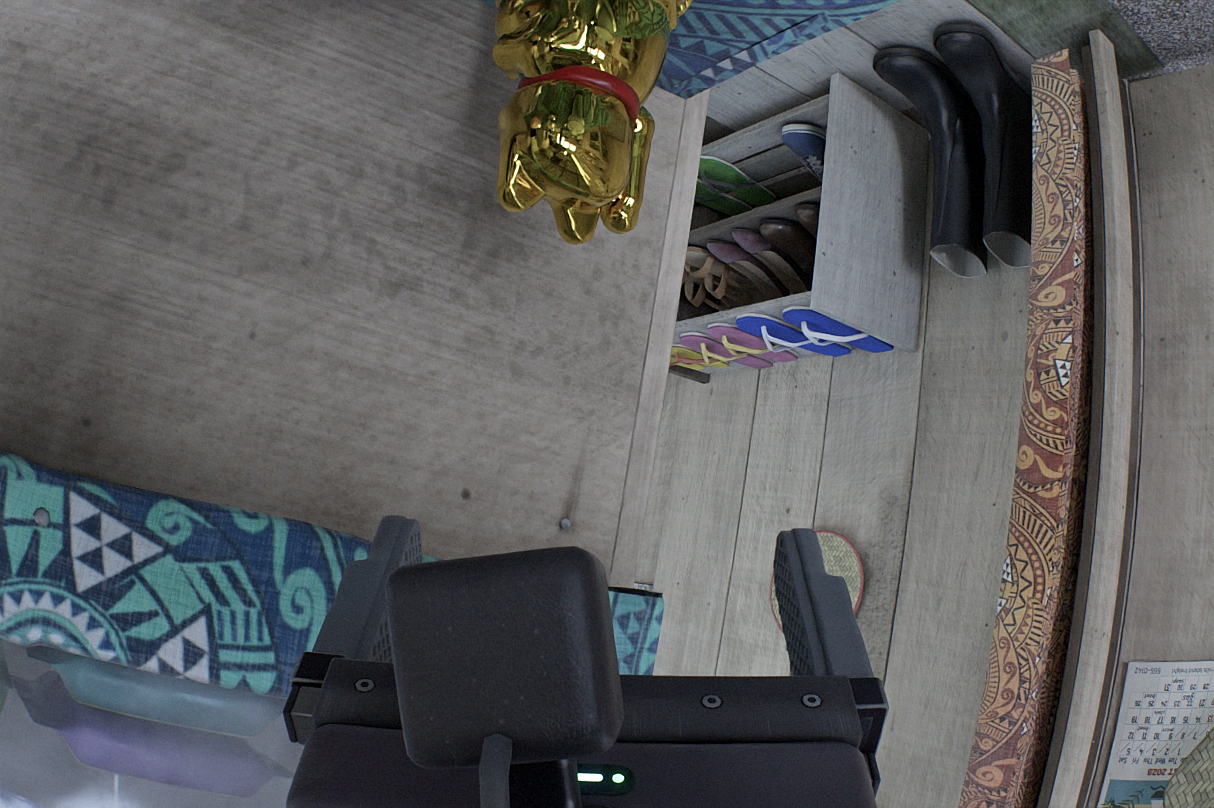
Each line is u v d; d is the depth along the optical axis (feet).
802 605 0.816
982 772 4.521
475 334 1.586
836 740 0.614
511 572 0.349
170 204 1.320
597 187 1.274
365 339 1.479
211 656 1.143
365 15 1.520
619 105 1.293
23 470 1.027
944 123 6.124
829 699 0.644
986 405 5.999
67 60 1.227
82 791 1.964
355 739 0.591
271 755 2.285
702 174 7.794
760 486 7.556
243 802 2.219
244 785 1.387
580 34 1.248
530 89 1.261
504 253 1.630
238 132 1.387
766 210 6.740
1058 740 4.369
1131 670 4.583
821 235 6.202
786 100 6.967
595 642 0.344
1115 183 4.962
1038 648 4.608
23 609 1.003
